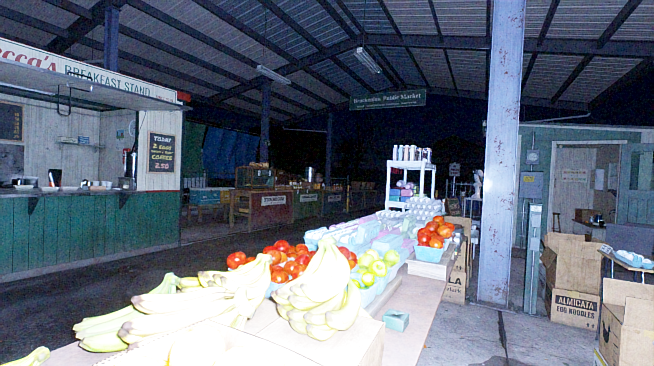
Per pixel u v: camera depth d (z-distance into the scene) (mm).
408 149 3261
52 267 3382
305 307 621
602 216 6693
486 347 2244
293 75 11418
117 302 2714
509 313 2858
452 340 2322
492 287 3049
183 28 7619
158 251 4469
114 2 6232
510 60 2980
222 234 5904
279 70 10708
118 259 3990
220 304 619
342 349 618
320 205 8955
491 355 2142
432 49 9180
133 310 743
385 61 10709
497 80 3033
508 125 2987
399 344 876
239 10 7445
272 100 13658
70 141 5339
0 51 2929
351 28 8875
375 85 13577
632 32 6056
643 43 6274
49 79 2647
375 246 1590
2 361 1837
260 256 893
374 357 676
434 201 2637
